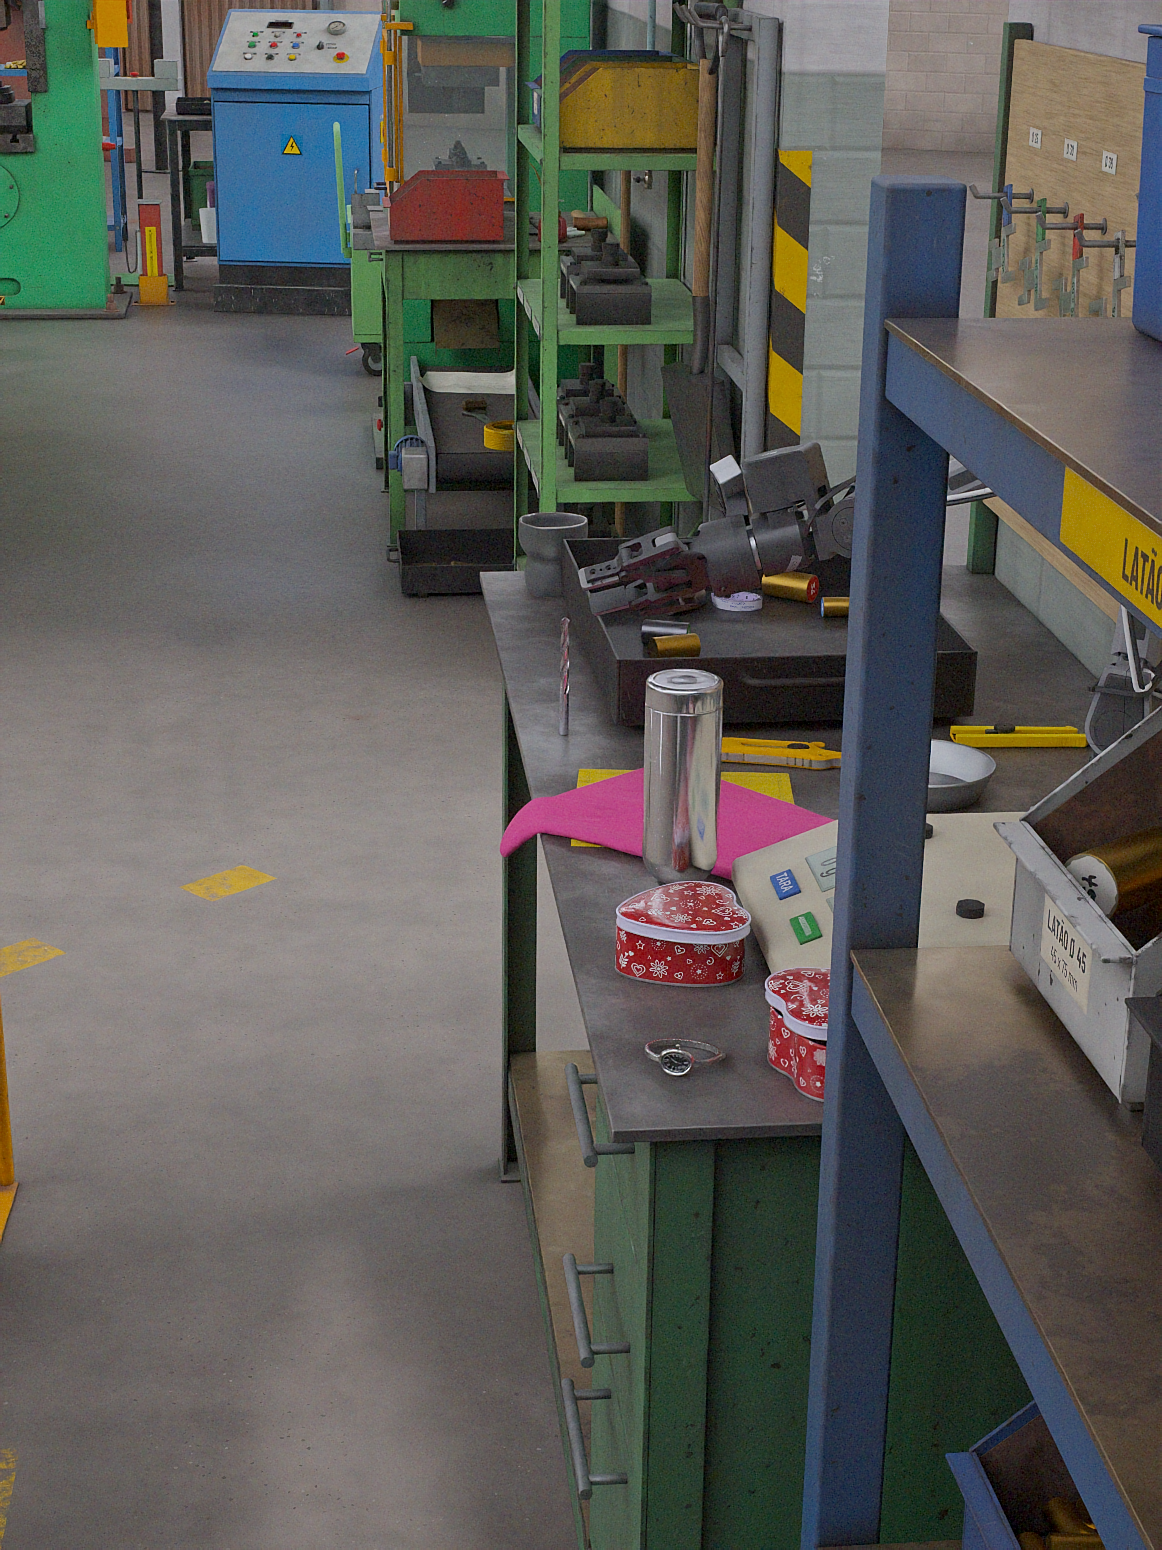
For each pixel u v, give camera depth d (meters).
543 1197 3.133
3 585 6.566
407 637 6.147
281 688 5.737
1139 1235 1.275
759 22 4.741
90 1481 2.856
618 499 5.545
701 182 5.156
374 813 4.959
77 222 10.722
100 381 9.350
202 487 7.687
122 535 7.096
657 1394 1.893
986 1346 1.918
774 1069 1.895
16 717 5.511
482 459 6.644
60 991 4.134
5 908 4.470
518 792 3.393
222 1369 3.077
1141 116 2.604
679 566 2.375
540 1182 3.170
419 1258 3.335
